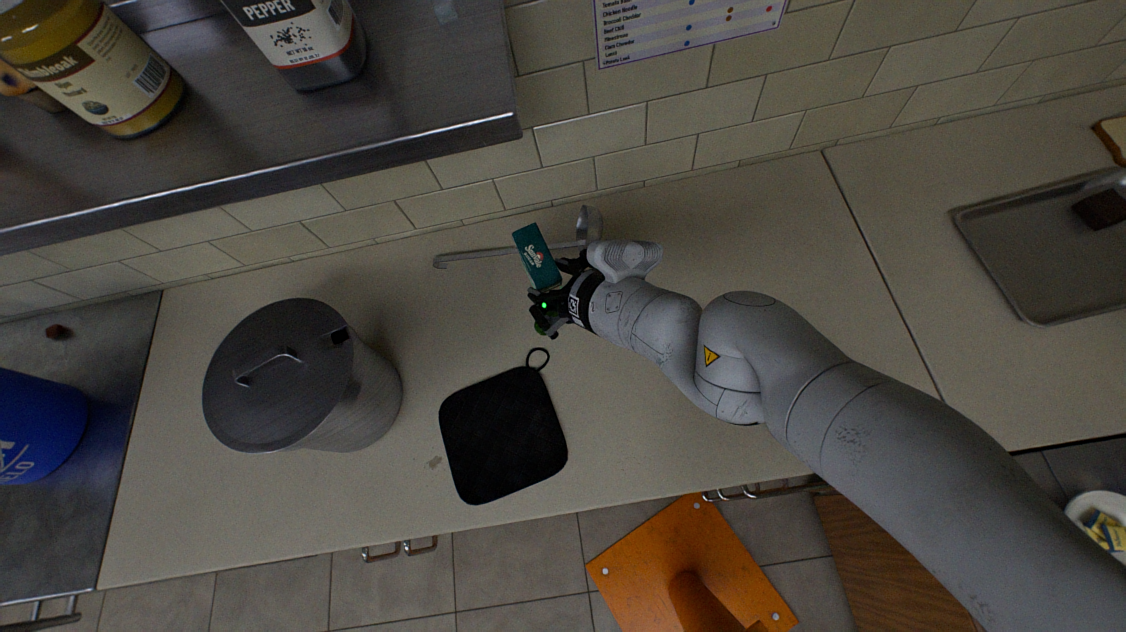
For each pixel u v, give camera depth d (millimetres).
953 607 851
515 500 766
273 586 1631
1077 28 764
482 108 422
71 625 1679
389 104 442
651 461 759
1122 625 130
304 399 646
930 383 744
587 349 849
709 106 800
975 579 169
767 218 899
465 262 959
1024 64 819
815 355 277
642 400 799
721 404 345
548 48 658
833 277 835
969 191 861
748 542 1477
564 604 1484
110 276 983
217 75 497
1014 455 692
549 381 836
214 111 475
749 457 740
